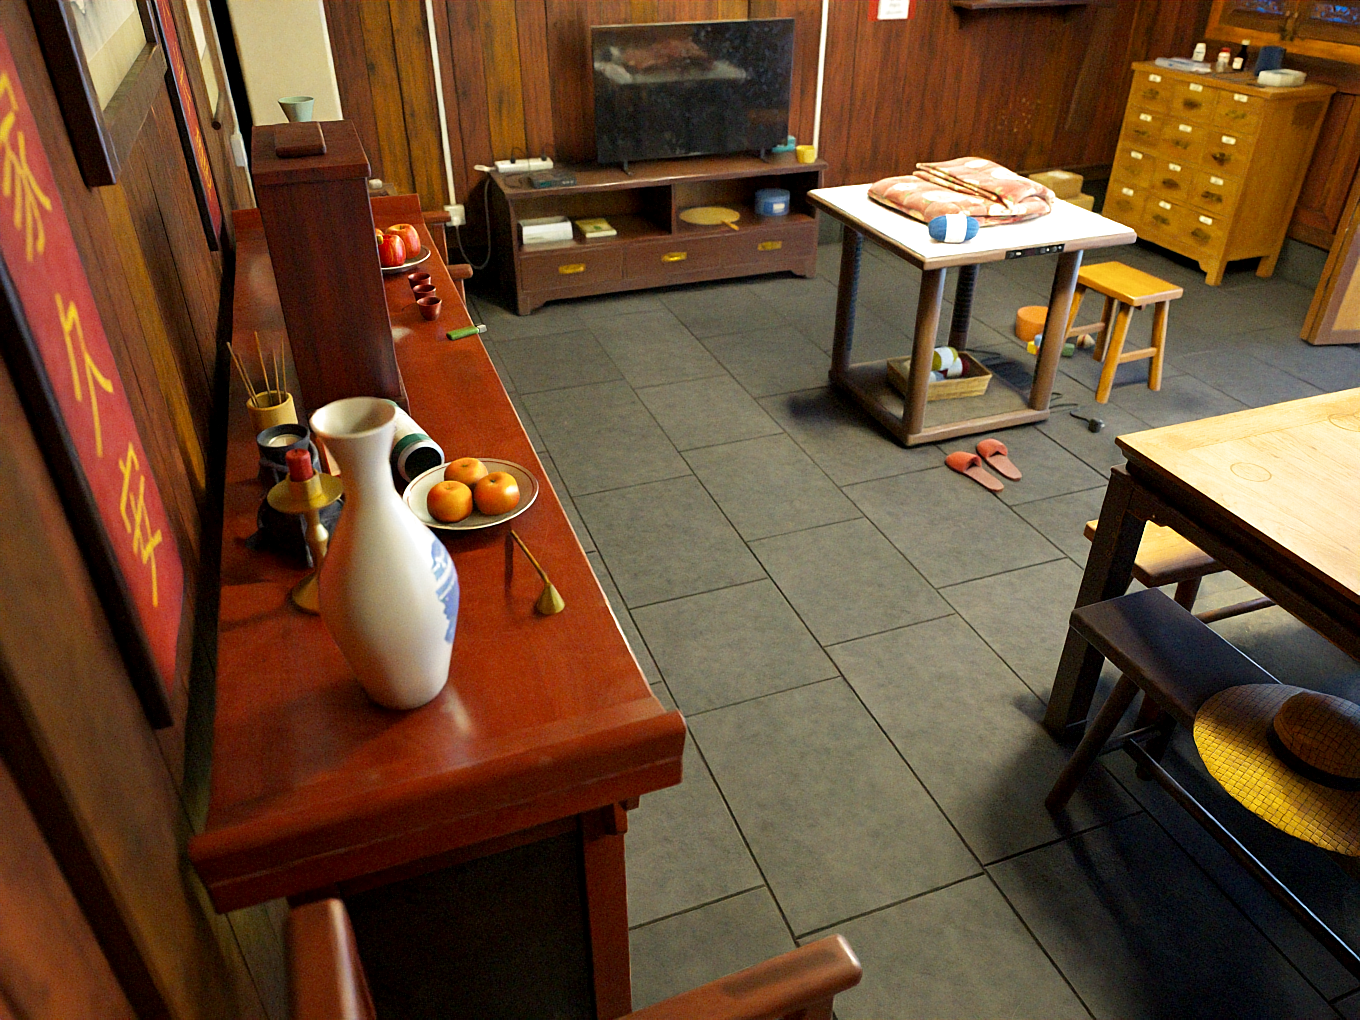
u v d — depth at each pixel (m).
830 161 5.135
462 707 1.051
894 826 2.087
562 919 1.308
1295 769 1.576
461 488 1.329
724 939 1.865
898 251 3.063
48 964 0.591
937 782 2.189
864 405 3.658
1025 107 5.377
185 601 1.080
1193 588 2.168
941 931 1.879
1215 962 1.828
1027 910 1.919
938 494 3.208
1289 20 4.642
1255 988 1.786
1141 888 1.961
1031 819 2.104
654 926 1.887
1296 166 4.649
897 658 2.535
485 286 4.816
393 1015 1.286
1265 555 1.688
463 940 1.259
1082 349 4.196
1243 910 1.920
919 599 2.742
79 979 0.633
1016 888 1.960
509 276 4.547
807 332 4.343
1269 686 1.777
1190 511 1.826
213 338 1.884
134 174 1.387
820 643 2.584
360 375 1.557
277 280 1.441
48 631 0.632
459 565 1.267
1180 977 1.803
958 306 3.890
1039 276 4.963
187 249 1.768
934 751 2.266
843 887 1.961
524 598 1.210
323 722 1.032
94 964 0.664
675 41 4.260
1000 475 3.311
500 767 0.913
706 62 4.352
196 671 1.164
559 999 1.397
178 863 0.831
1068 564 2.885
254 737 1.014
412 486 1.377
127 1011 0.709
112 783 0.700
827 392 3.840
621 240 4.488
